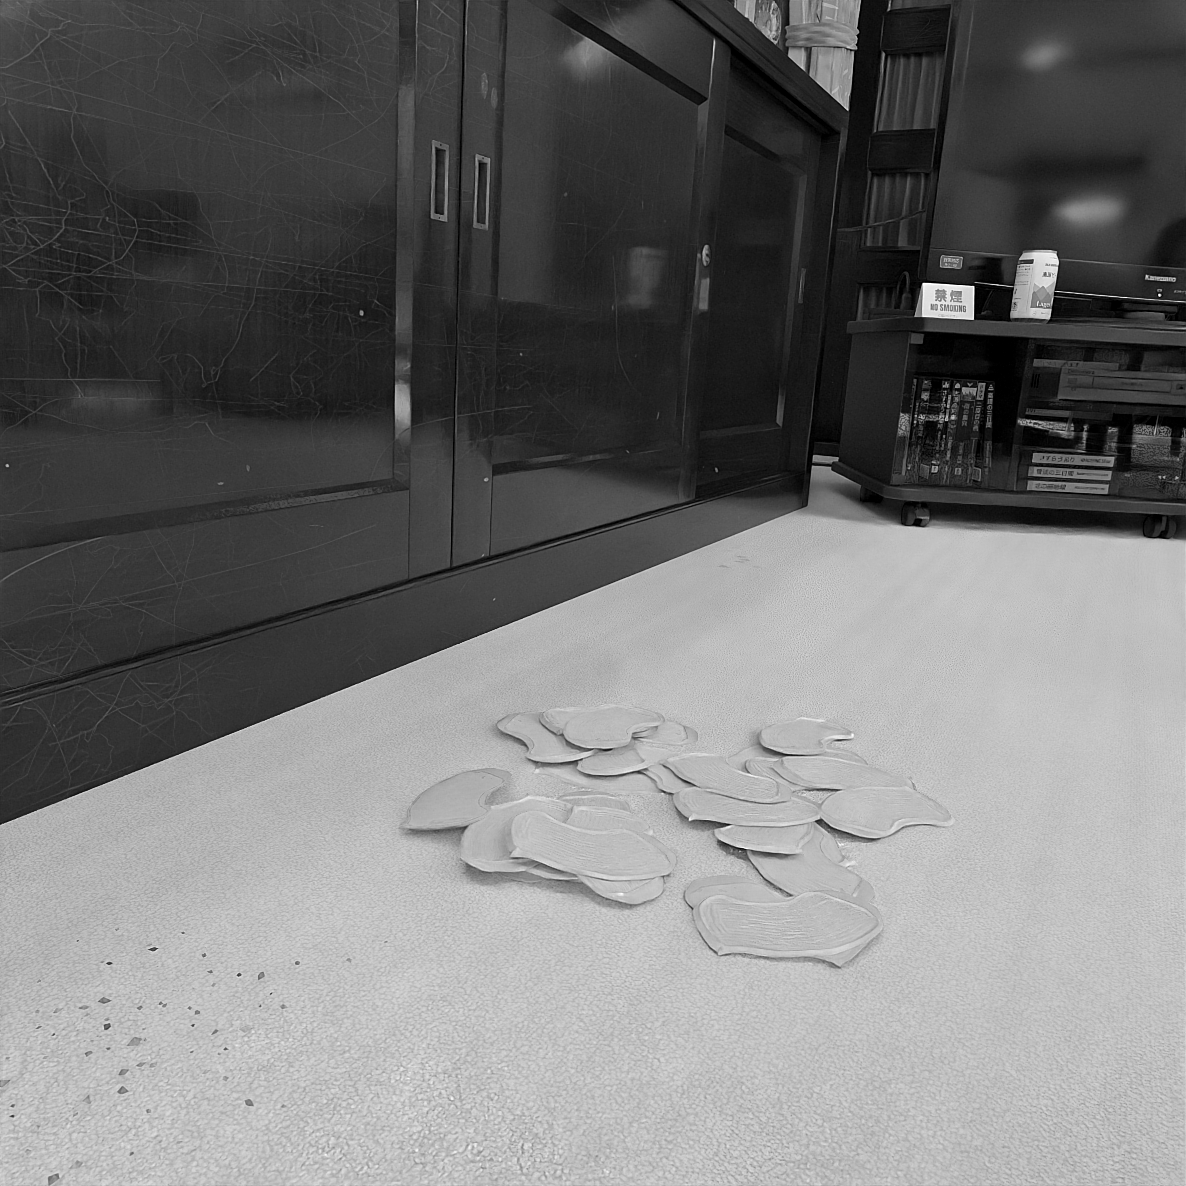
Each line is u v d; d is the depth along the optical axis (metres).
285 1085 0.401
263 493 0.755
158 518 0.670
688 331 1.390
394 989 0.464
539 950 0.500
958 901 0.568
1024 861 0.618
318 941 0.497
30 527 0.596
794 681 0.935
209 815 0.618
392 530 0.881
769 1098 0.409
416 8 0.805
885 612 1.212
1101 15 1.777
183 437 0.683
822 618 1.167
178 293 0.662
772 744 0.762
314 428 0.791
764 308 1.755
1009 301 2.787
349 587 0.842
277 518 0.757
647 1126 0.391
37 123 0.563
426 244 0.861
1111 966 0.514
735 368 1.676
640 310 1.265
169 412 0.670
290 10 0.707
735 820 0.629
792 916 0.534
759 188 1.643
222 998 0.451
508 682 0.888
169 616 0.683
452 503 0.957
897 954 0.514
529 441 1.079
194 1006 0.445
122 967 0.469
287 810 0.630
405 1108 0.393
